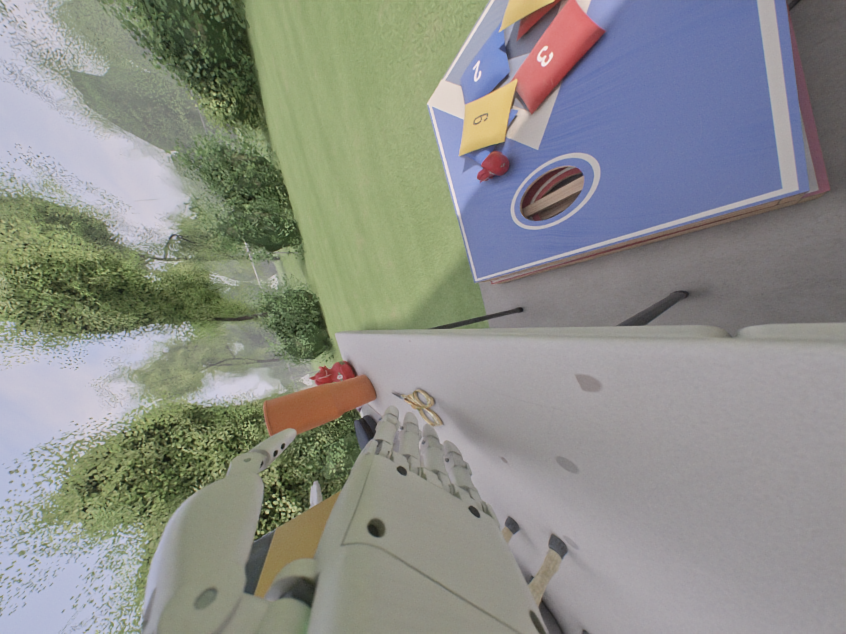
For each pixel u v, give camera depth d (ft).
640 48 1.210
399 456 0.367
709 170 1.142
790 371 0.172
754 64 0.976
